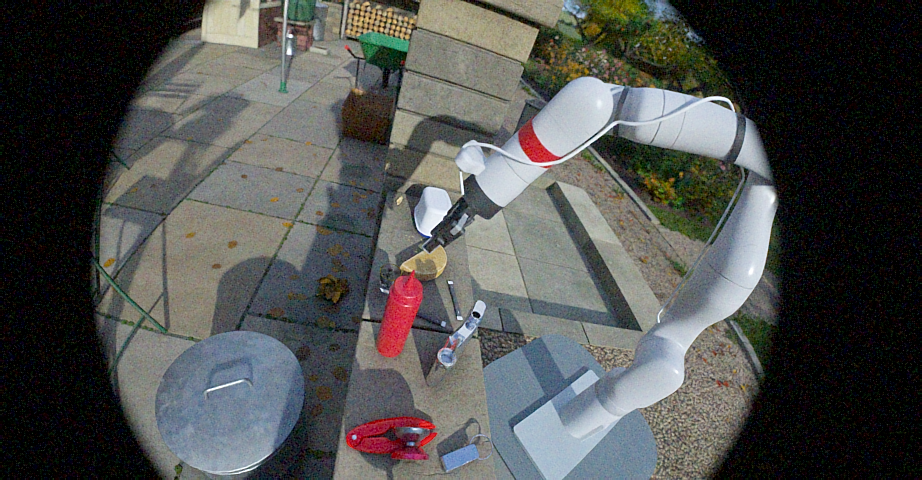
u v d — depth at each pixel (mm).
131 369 828
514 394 752
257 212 1516
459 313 670
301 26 3906
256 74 2972
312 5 3794
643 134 348
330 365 1073
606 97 331
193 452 534
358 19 5438
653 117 330
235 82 2682
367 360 537
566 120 359
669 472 998
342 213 1700
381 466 424
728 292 396
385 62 3020
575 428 683
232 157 1793
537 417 711
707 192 3182
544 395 772
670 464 1024
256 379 676
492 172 435
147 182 1430
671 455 1055
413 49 705
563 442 681
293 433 674
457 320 663
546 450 657
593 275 1980
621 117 376
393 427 459
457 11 651
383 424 457
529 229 2164
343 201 1782
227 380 651
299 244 1442
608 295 1847
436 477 433
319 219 1610
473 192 458
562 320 1424
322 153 2115
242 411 618
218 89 2477
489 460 471
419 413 497
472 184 458
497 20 663
